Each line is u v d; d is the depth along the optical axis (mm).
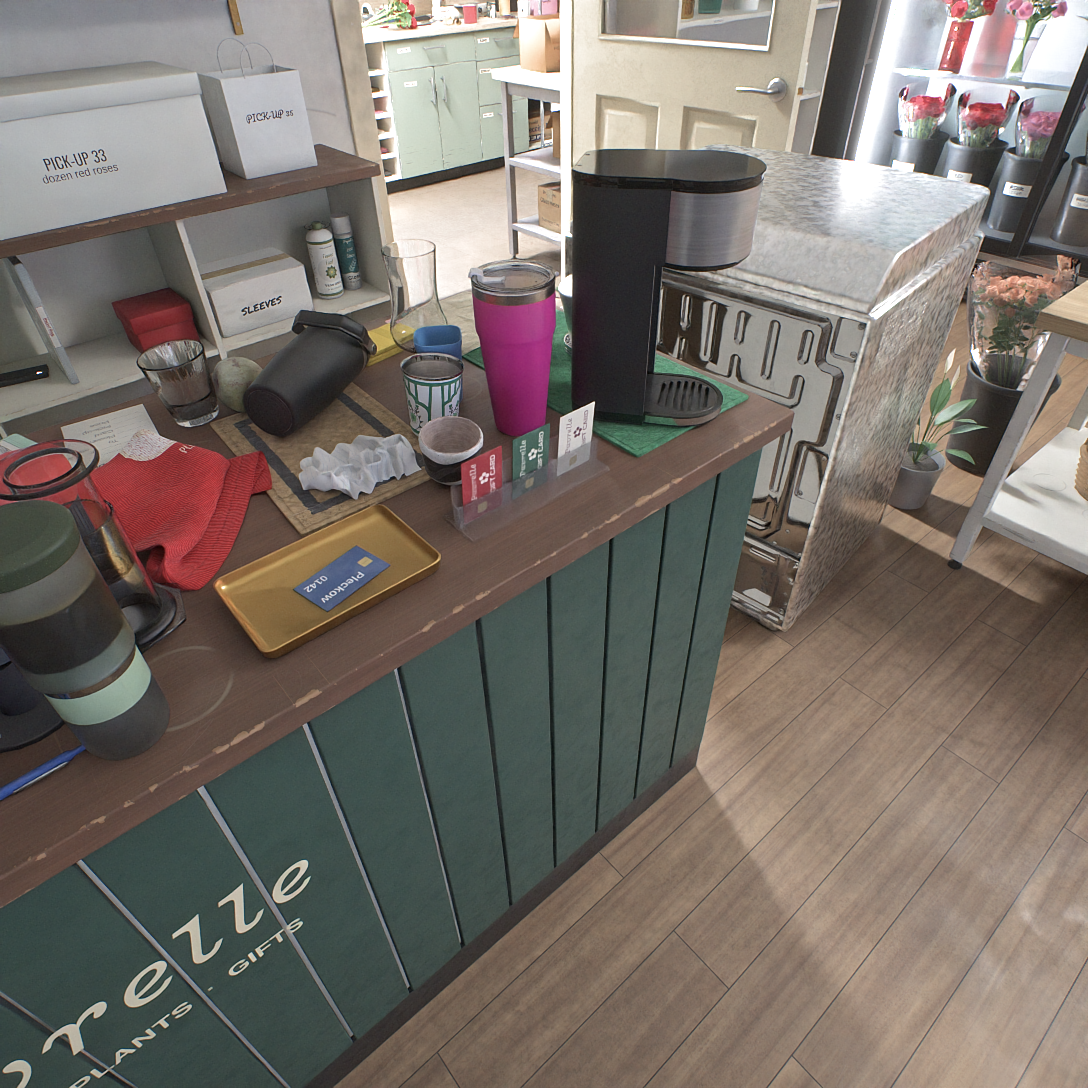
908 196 1560
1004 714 1705
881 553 2142
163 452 885
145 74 1770
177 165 1853
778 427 986
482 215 4691
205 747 607
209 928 768
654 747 1378
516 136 5477
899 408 1741
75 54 1883
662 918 1374
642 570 1007
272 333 2236
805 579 1770
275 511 850
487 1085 1183
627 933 1355
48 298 2091
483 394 1050
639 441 939
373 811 863
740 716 1717
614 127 2857
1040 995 1264
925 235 1376
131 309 2071
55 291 2094
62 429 976
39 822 558
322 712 665
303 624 706
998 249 3255
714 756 1636
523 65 3452
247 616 716
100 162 1744
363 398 1040
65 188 1723
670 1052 1212
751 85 2431
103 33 1898
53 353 1998
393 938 1058
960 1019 1239
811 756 1631
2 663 596
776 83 2366
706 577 1157
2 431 1888
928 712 1714
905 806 1535
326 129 2373
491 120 5279
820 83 3406
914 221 1433
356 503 851
